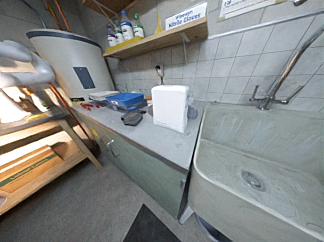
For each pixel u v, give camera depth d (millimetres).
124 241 574
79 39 673
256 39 393
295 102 417
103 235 601
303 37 333
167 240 568
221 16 419
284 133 410
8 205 551
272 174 421
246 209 149
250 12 373
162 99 273
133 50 644
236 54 448
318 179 387
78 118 1150
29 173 670
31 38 596
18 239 602
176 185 302
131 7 624
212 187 172
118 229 621
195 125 344
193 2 449
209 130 611
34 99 668
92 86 819
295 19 325
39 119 565
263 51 398
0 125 510
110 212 702
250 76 458
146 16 598
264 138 459
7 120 549
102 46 984
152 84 840
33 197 818
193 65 577
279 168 445
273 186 378
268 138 450
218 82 546
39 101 683
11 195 600
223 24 429
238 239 239
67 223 659
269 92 448
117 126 365
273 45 377
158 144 258
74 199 790
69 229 632
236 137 533
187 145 249
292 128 389
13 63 702
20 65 729
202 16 362
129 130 334
